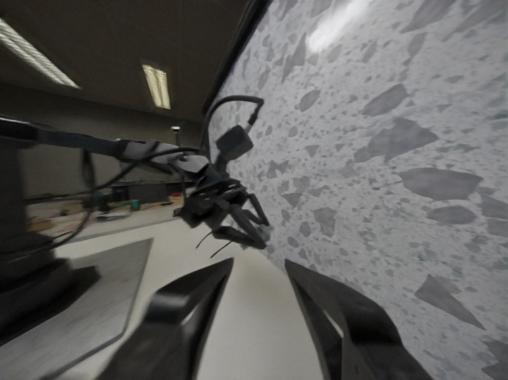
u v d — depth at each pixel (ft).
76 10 3.529
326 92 0.690
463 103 0.379
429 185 0.447
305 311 0.257
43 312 0.830
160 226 2.332
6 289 0.769
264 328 0.764
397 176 0.509
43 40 4.268
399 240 0.525
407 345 0.543
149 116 9.424
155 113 9.533
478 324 0.402
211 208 0.458
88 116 7.776
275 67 0.967
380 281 0.593
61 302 0.894
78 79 6.009
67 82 5.991
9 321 0.717
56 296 0.911
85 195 7.114
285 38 0.864
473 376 0.420
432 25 0.406
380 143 0.538
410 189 0.485
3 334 0.716
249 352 0.664
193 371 0.194
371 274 0.619
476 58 0.356
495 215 0.360
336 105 0.658
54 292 0.902
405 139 0.480
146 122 9.371
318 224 0.824
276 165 1.087
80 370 0.619
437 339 0.473
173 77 6.062
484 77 0.351
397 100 0.485
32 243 0.884
